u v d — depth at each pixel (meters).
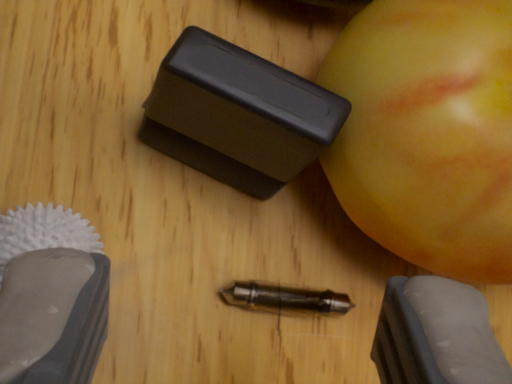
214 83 0.171
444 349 0.103
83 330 0.104
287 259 0.224
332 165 0.197
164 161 0.222
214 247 0.220
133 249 0.215
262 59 0.175
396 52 0.176
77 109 0.220
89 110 0.221
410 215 0.185
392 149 0.179
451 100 0.171
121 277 0.213
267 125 0.175
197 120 0.189
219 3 0.237
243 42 0.236
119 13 0.229
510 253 0.181
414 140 0.175
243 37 0.236
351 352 0.223
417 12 0.178
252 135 0.184
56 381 0.091
